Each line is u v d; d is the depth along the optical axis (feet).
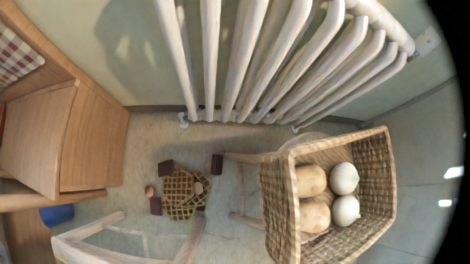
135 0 0.647
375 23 0.286
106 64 1.269
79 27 0.728
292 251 0.433
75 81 1.205
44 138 1.061
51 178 0.961
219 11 0.485
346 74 0.671
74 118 1.268
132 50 1.131
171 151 2.430
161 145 2.456
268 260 1.934
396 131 1.322
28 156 1.017
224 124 2.515
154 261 0.921
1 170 0.959
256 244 2.029
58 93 1.186
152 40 1.041
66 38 0.781
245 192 2.251
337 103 1.123
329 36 0.452
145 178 2.333
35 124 1.111
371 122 2.067
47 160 1.004
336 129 2.449
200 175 2.176
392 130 1.425
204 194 2.072
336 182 0.723
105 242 2.035
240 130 2.486
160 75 1.558
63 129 1.112
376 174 0.621
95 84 1.562
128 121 2.564
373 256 1.136
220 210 2.196
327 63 0.661
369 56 0.444
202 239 2.084
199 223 1.874
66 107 1.135
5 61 0.463
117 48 1.074
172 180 2.181
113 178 2.074
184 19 0.719
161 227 2.138
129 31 0.909
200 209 2.183
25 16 0.335
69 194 1.402
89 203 2.216
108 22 0.775
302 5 0.365
